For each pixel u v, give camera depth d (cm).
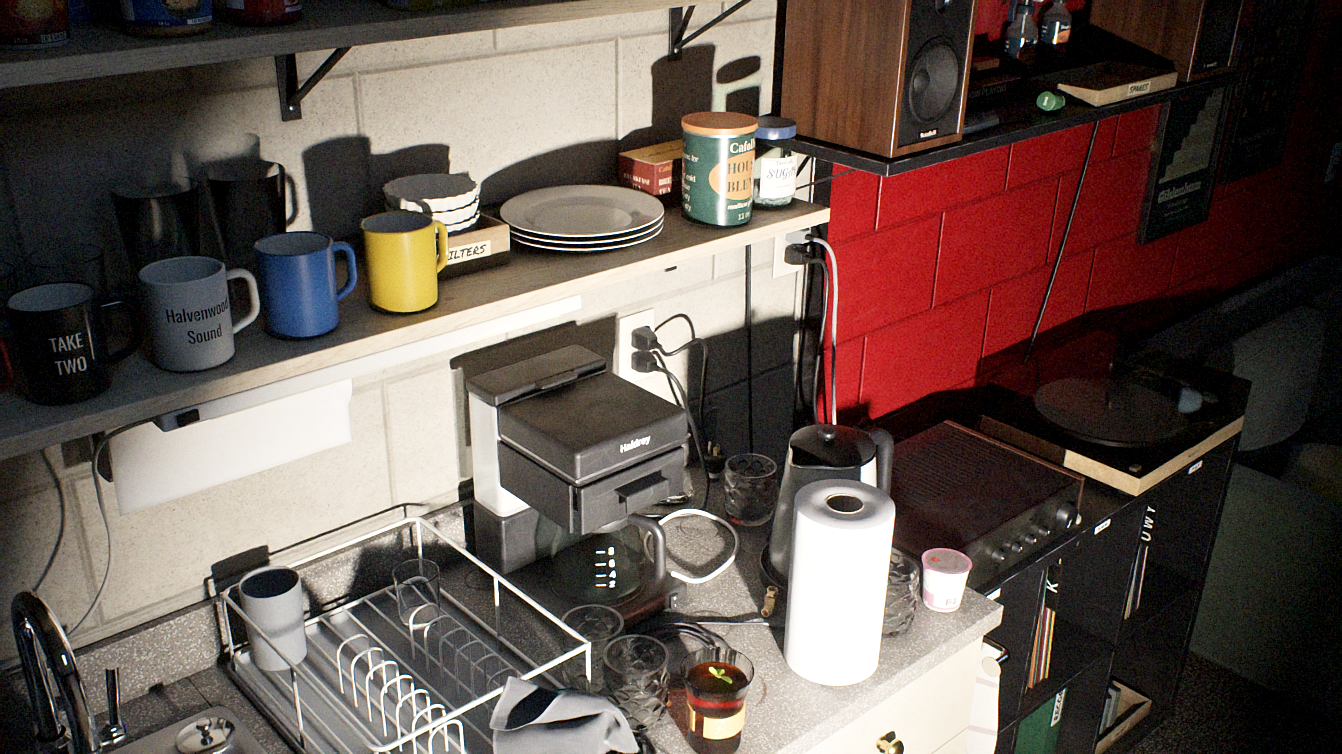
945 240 240.4
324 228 150.6
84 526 143.0
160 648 153.0
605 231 153.9
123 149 131.7
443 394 171.3
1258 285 337.4
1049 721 262.3
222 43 110.9
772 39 190.6
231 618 158.4
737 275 203.6
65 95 126.1
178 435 132.1
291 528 162.1
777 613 170.8
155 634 151.9
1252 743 282.2
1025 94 218.0
